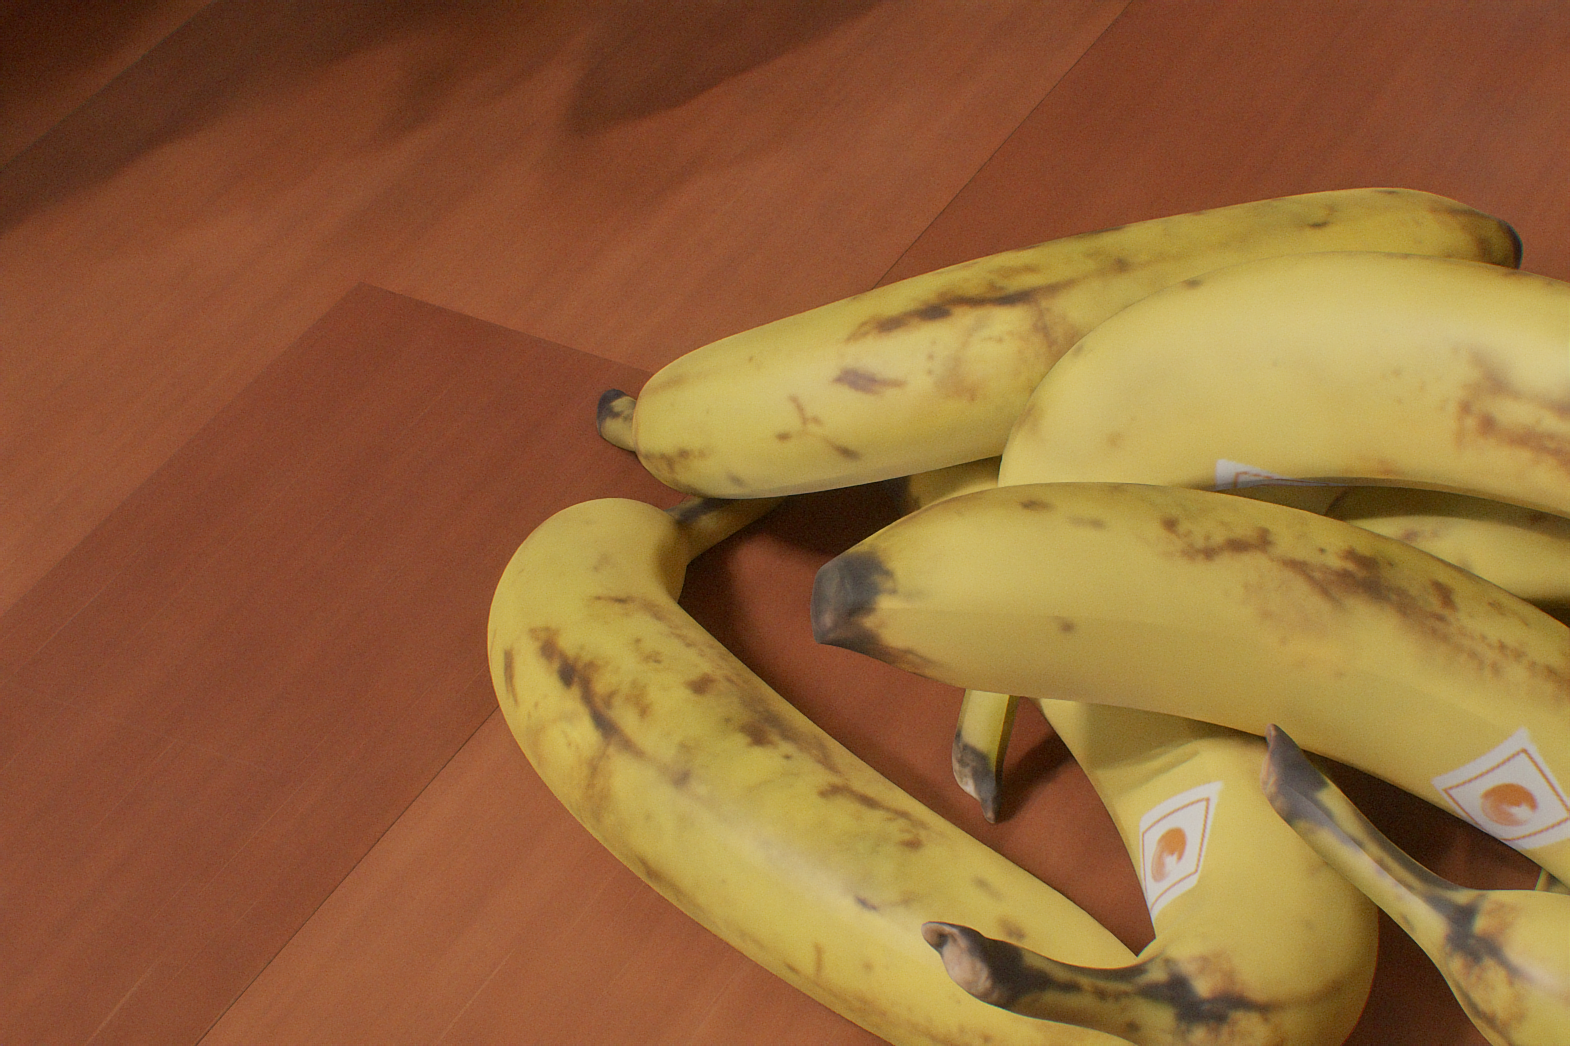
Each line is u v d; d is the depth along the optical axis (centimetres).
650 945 64.9
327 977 64.3
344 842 67.0
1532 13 90.3
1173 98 87.0
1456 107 86.8
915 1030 60.9
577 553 68.2
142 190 84.0
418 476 75.5
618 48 88.8
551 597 67.0
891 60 88.3
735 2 90.5
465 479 75.5
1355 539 61.8
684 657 65.1
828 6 90.3
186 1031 63.2
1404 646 60.9
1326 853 59.7
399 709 69.9
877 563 58.6
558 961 64.6
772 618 72.0
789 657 71.1
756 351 68.5
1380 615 60.9
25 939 65.0
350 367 78.5
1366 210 69.8
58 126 86.3
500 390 77.9
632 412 74.2
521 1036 63.2
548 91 87.2
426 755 68.9
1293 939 58.2
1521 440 60.7
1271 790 60.2
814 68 88.0
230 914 65.5
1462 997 58.4
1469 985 58.1
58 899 65.8
